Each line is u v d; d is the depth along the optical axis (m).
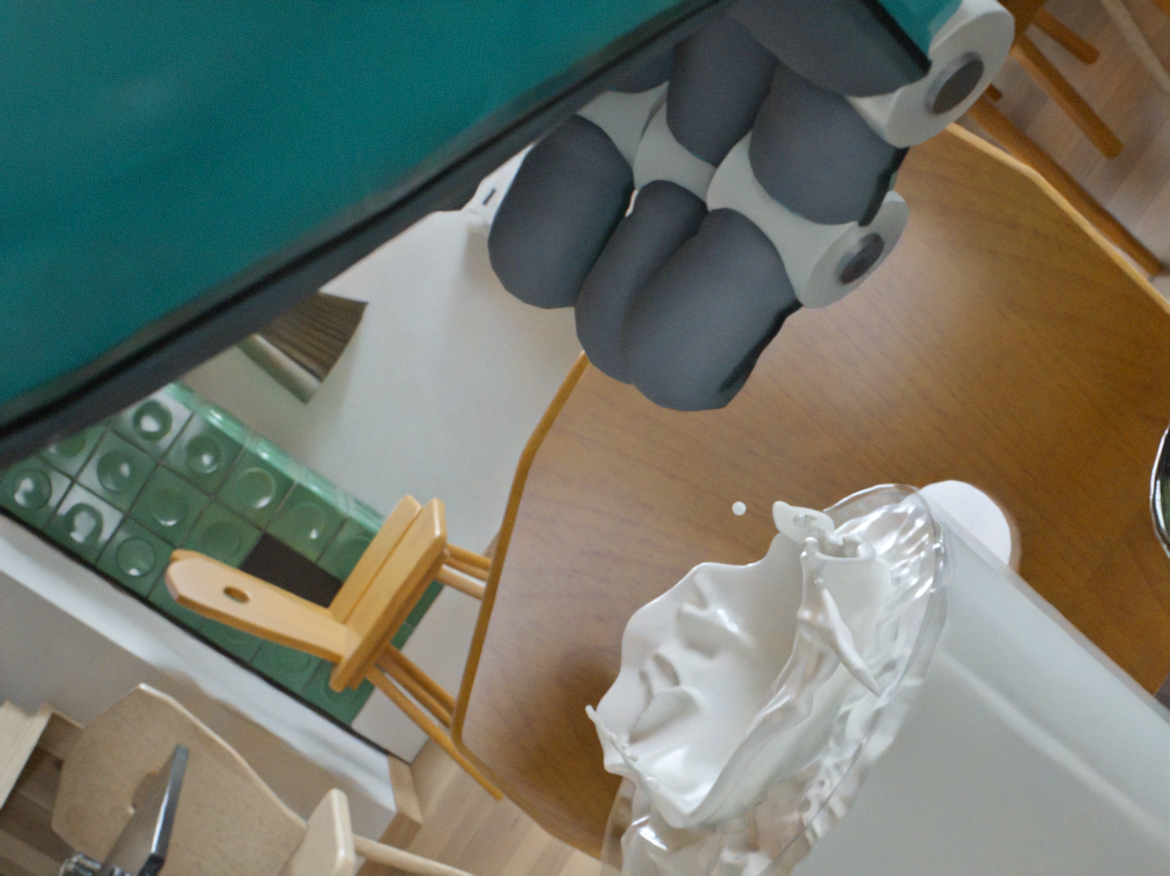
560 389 0.597
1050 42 3.543
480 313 4.725
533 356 4.811
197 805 2.630
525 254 0.108
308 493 4.152
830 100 0.080
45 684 3.558
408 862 2.749
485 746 0.610
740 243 0.088
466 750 0.610
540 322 4.795
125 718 2.583
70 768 2.574
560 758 0.617
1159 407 0.640
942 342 0.619
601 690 0.616
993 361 0.624
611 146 0.107
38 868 3.598
